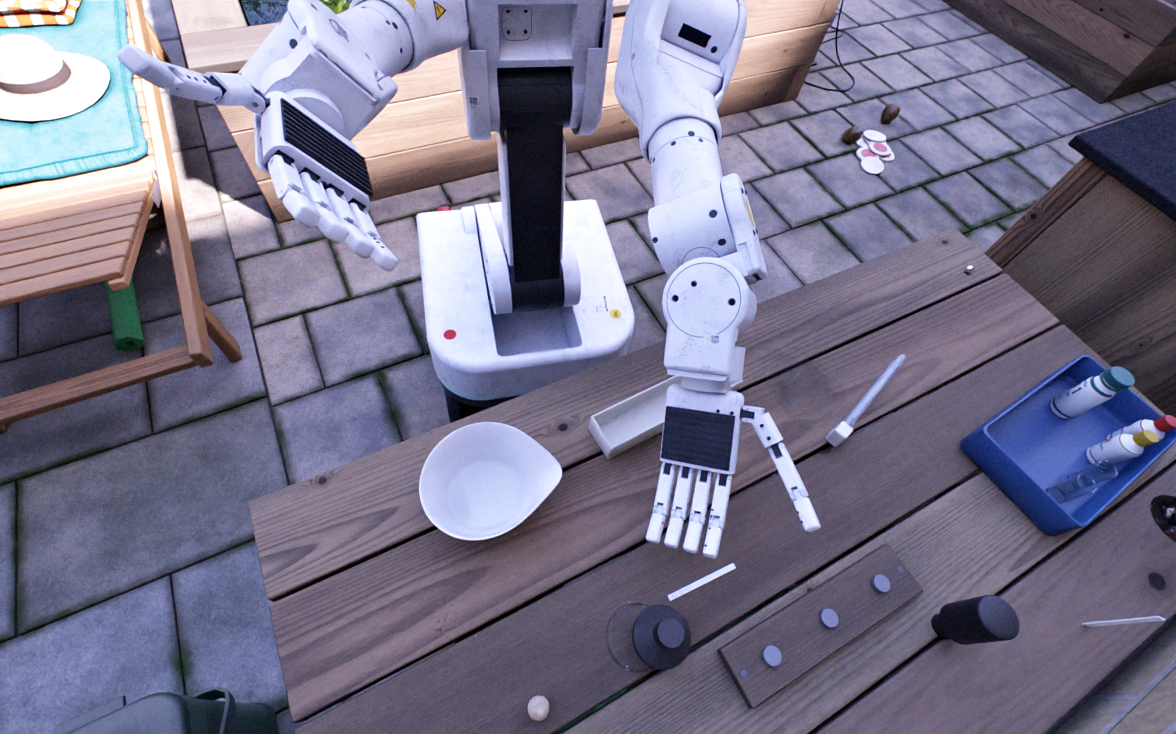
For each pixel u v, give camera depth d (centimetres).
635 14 61.5
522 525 61.4
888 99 271.1
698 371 50.8
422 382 159.5
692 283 50.3
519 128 87.7
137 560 126.9
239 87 37.4
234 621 122.3
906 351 80.9
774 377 75.9
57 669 114.4
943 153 250.7
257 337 161.8
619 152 226.5
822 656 56.0
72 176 151.7
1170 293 89.6
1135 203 89.6
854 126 240.8
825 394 75.2
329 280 175.8
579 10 73.2
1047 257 103.7
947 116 268.3
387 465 63.5
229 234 181.9
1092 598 63.7
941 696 56.4
